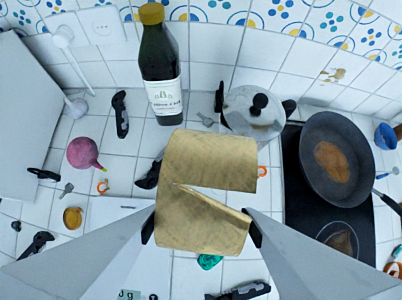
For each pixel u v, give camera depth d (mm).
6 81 246
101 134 429
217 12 275
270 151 428
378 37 246
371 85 366
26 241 319
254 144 87
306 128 427
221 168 78
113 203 355
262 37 312
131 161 408
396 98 383
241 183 75
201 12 277
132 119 447
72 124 438
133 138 428
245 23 292
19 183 298
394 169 417
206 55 369
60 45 290
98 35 310
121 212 349
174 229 76
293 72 384
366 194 346
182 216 75
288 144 430
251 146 86
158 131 437
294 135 440
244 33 310
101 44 341
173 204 76
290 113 306
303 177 401
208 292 313
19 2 216
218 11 273
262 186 397
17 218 337
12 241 314
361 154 408
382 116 474
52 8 246
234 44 336
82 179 386
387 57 278
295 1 234
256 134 241
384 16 207
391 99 394
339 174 399
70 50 315
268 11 260
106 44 342
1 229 320
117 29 300
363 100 425
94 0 247
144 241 65
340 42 283
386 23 215
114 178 392
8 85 252
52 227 340
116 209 350
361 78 354
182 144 86
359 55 300
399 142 457
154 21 207
